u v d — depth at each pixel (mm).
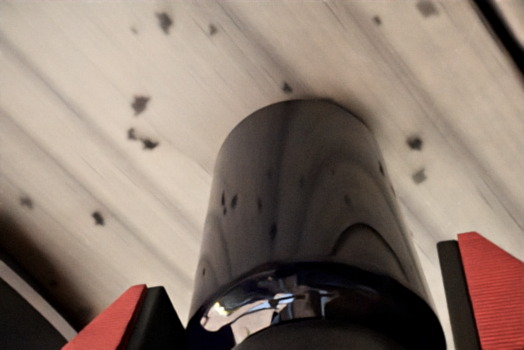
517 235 109
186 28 94
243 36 94
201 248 76
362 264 59
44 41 96
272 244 62
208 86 98
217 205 79
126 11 93
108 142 103
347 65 96
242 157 84
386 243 65
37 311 103
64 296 117
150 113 100
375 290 58
